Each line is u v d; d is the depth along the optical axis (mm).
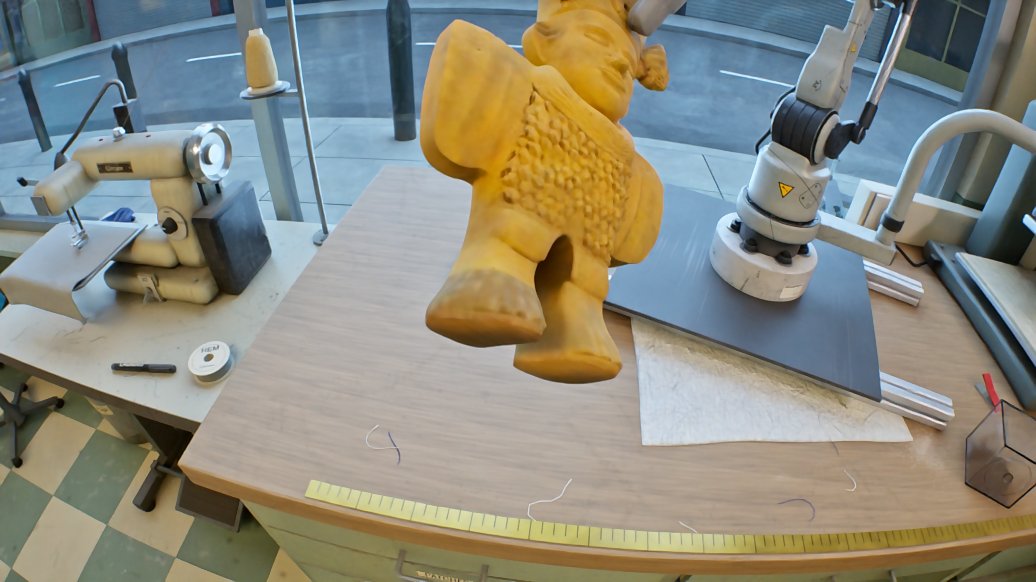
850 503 392
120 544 1080
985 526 345
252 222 818
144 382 646
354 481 414
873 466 422
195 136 643
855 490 402
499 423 471
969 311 605
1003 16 535
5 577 881
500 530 385
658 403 493
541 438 459
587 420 477
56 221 1215
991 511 358
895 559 354
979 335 582
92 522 1110
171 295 774
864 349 505
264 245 869
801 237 525
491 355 540
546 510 401
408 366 523
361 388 497
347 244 696
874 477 412
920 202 721
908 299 631
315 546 535
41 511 1088
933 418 449
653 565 376
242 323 760
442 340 555
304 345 539
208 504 1133
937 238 755
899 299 639
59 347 682
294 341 543
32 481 1159
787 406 488
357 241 703
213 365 657
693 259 630
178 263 785
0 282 654
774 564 362
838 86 440
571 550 374
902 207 489
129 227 777
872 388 458
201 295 765
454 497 408
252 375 500
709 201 760
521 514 398
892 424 461
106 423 1398
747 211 551
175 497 1234
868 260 725
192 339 725
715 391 506
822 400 493
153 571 1043
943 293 663
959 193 768
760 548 365
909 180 468
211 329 745
